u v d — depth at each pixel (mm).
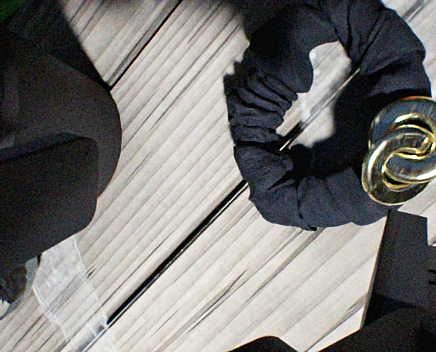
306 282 231
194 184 263
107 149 273
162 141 275
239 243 249
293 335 233
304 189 209
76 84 256
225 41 260
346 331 221
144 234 277
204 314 255
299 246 234
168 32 278
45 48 323
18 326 318
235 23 258
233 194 268
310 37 216
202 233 260
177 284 264
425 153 184
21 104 210
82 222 116
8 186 91
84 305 294
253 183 220
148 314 272
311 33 214
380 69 198
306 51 225
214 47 263
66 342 298
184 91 270
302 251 233
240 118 226
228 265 251
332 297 225
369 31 199
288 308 235
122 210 285
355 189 197
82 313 294
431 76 211
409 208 212
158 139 276
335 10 205
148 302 272
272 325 238
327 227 228
